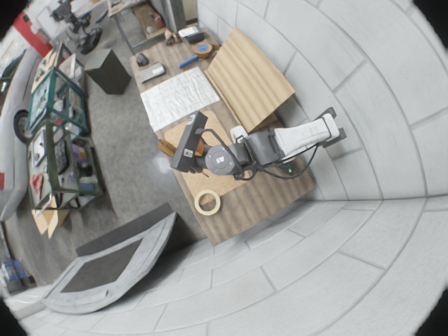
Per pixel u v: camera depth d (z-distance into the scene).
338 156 0.573
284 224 0.851
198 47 0.864
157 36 1.807
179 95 0.866
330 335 0.135
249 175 0.808
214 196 0.764
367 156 0.421
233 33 0.645
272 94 0.642
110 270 0.947
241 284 0.486
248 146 0.354
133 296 0.683
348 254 0.323
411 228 0.193
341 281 0.252
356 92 0.352
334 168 0.625
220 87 0.851
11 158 1.014
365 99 0.332
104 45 2.008
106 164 1.691
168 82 0.879
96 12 2.326
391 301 0.101
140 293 0.712
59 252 1.482
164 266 1.137
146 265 0.782
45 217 1.331
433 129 0.139
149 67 0.876
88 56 1.979
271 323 0.249
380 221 0.325
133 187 1.659
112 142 1.730
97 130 1.752
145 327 0.360
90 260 1.310
